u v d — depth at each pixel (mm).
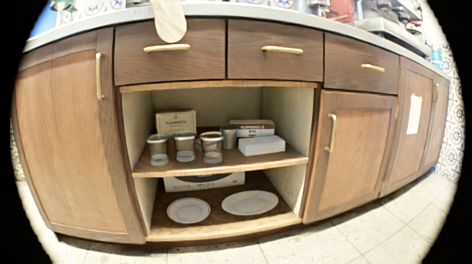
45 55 394
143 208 686
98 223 585
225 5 499
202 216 812
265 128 902
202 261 705
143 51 492
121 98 546
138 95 763
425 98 831
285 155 774
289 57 588
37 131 448
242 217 833
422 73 768
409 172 948
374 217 877
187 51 521
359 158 775
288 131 898
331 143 660
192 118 979
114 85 512
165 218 797
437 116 953
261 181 1140
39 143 459
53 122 464
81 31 419
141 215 641
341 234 810
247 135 907
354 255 657
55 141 479
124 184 570
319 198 764
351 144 741
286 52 582
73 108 478
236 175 1083
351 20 909
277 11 534
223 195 1002
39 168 475
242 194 985
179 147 848
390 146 815
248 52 558
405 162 897
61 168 504
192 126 989
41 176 483
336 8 1000
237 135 905
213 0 829
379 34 768
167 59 514
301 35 578
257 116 1236
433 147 1030
